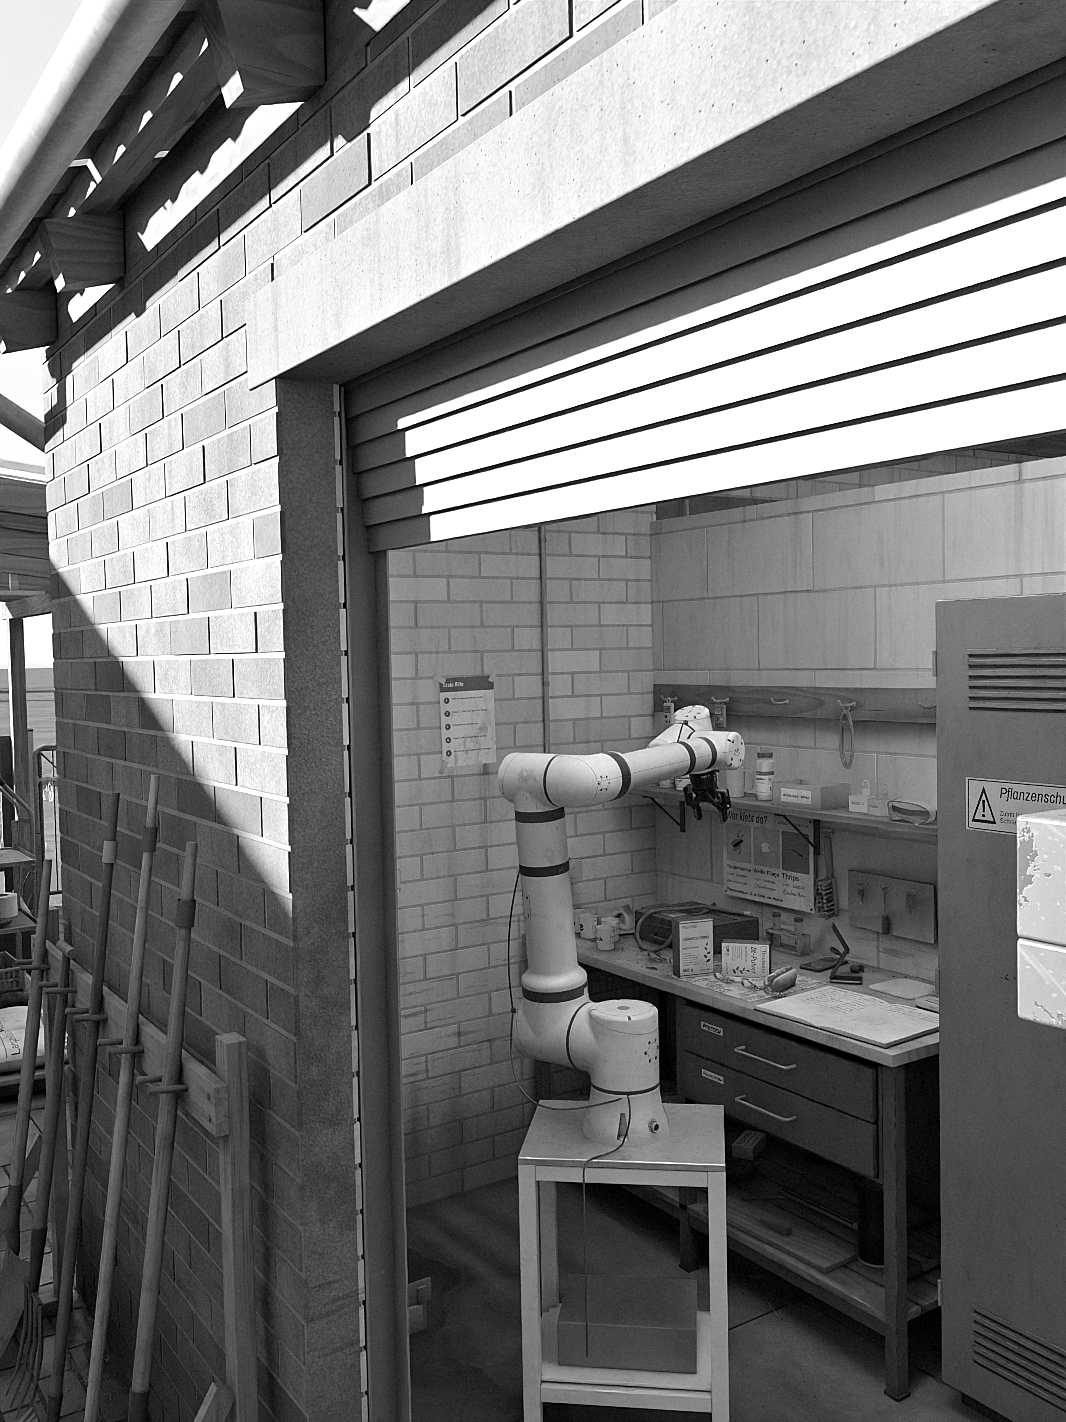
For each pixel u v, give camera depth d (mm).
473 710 4184
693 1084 3554
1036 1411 2753
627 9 1282
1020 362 1116
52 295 3344
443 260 1605
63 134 2184
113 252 2788
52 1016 3457
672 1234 3876
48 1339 3357
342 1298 2206
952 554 3485
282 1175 2218
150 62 2282
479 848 4218
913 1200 3689
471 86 1538
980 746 2806
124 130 2419
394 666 4022
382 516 2178
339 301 1868
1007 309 1115
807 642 3956
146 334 2693
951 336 1165
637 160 1269
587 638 4447
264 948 2253
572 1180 2706
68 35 1939
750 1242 3407
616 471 1630
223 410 2317
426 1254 3781
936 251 1165
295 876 2139
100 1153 3318
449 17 1579
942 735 2891
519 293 1635
